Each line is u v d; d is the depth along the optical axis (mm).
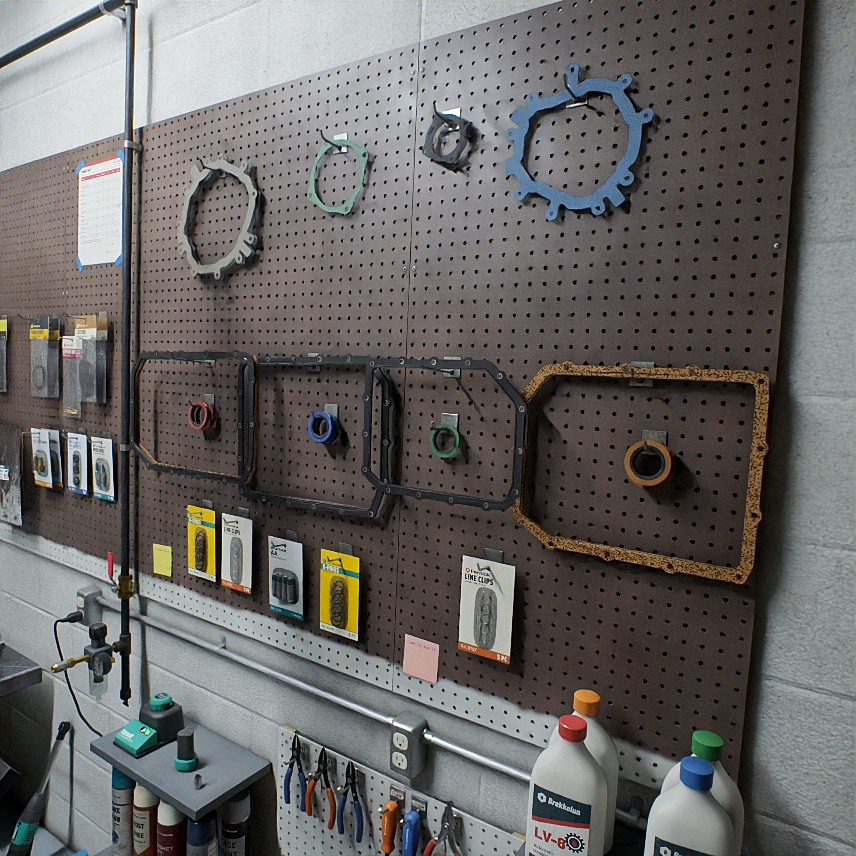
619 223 942
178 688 1625
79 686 1900
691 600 910
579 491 995
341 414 1255
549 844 857
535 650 1049
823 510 833
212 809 1303
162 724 1482
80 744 1916
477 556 1101
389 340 1183
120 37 1642
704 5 864
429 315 1133
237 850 1397
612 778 909
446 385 1120
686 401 921
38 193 1865
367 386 1155
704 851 747
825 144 812
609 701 1004
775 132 825
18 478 1868
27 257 1916
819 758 846
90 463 1768
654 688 944
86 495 1788
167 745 1485
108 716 1821
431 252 1124
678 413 909
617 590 969
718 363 877
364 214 1202
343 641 1279
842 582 824
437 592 1150
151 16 1567
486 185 1059
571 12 966
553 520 1021
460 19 1094
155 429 1594
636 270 932
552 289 1005
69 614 1760
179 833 1381
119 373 1670
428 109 1114
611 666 979
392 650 1212
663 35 895
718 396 879
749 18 835
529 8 1024
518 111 1010
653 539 936
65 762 1973
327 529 1289
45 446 1813
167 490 1577
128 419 1609
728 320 867
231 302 1417
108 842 1857
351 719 1304
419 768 1188
